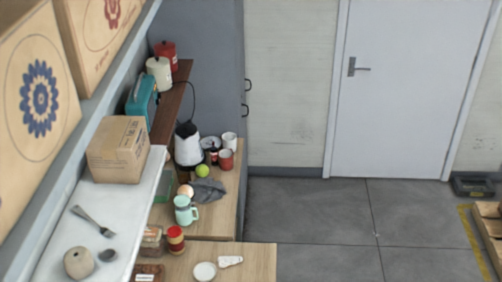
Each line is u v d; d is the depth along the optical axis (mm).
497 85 3281
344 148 3682
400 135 3580
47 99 709
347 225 3457
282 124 3577
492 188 3644
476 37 3084
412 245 3305
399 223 3464
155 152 1793
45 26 697
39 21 680
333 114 3482
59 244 1454
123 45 1051
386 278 3097
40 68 687
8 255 603
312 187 3771
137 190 1634
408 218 3500
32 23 663
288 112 3509
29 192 671
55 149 745
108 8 953
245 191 3607
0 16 647
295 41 3169
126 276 1363
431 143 3608
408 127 3533
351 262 3200
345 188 3757
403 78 3291
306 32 3126
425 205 3600
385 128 3549
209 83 2644
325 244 3323
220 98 2699
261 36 3161
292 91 3400
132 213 1550
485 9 2971
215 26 2440
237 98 2696
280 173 3861
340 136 3616
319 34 3129
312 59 3241
